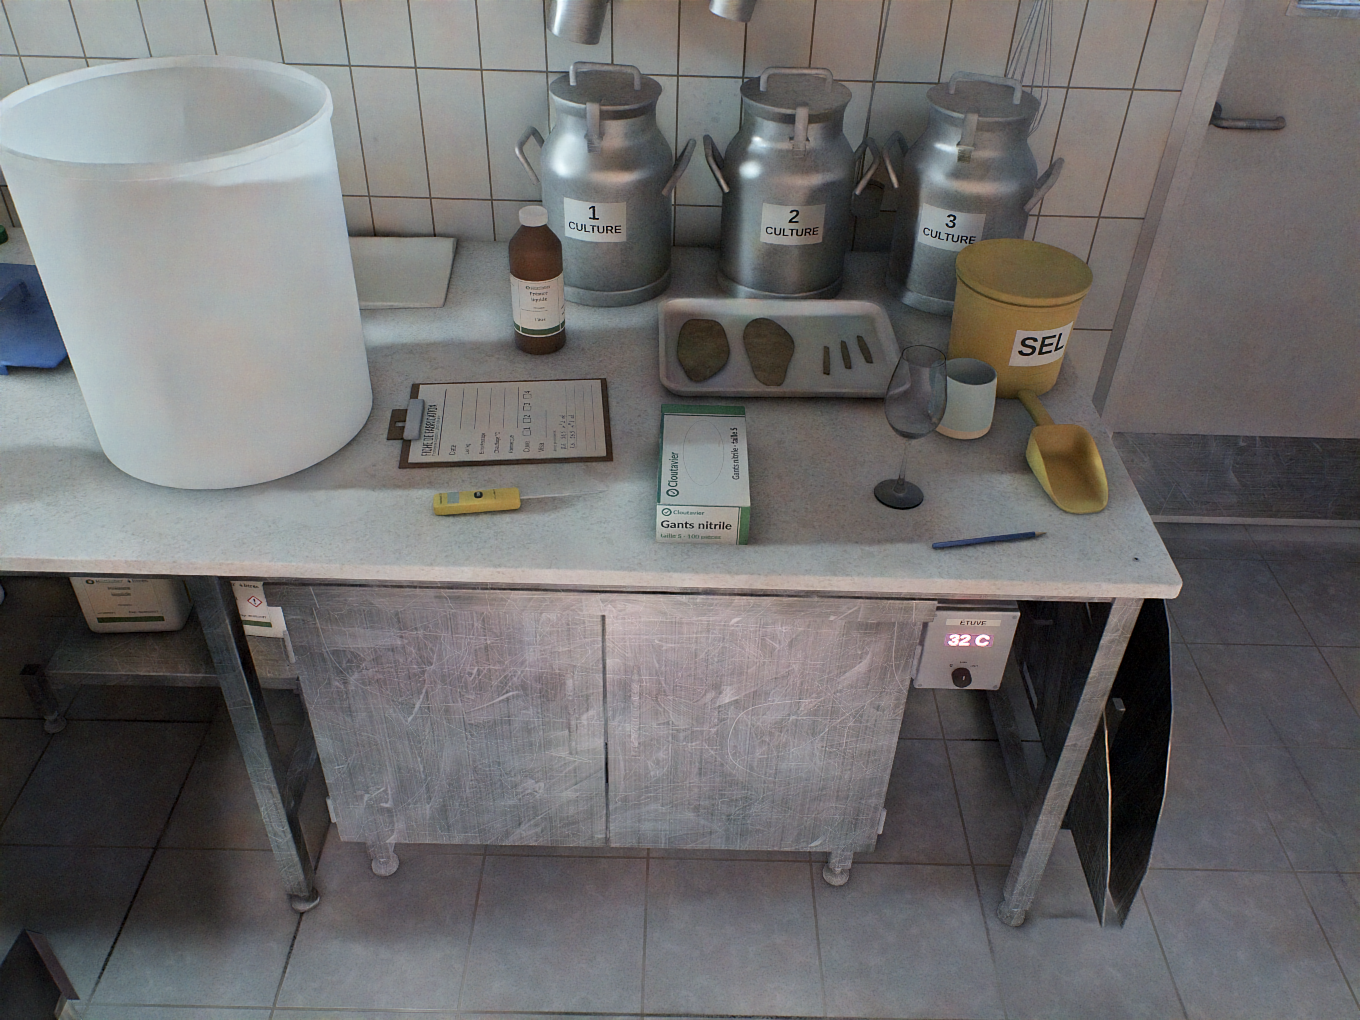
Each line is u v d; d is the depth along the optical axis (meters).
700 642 1.653
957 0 2.028
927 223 1.982
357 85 2.124
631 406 1.797
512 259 1.821
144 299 1.408
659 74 2.109
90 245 1.368
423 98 2.138
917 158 1.969
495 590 1.564
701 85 2.121
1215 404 2.725
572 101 1.865
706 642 1.653
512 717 1.753
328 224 1.519
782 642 1.652
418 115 2.158
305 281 1.502
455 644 1.658
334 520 1.554
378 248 2.185
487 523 1.558
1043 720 2.221
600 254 1.989
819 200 1.947
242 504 1.575
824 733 1.772
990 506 1.619
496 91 2.130
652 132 1.943
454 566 1.487
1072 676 1.998
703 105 2.144
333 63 2.100
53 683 2.275
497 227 2.295
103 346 1.464
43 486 1.594
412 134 2.180
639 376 1.868
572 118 1.891
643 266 2.026
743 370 1.884
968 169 1.913
